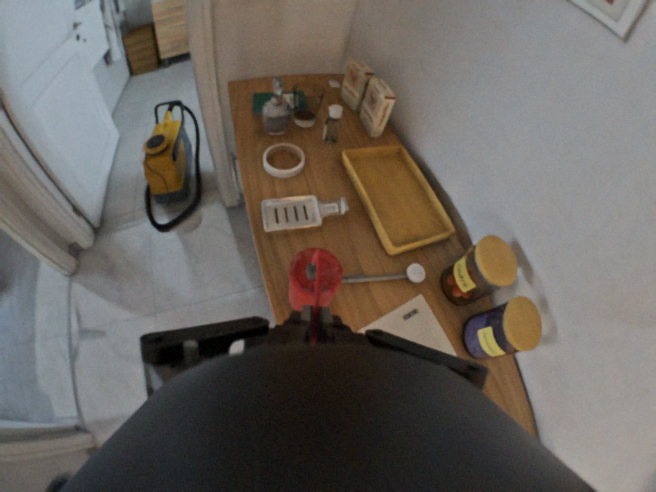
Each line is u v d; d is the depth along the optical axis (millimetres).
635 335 192
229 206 1368
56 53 490
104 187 1229
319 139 598
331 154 581
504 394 402
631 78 124
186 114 1668
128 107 1633
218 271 1209
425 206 557
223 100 811
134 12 1395
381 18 548
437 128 531
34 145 518
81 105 869
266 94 640
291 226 462
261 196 495
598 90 183
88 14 660
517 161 368
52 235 818
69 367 781
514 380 418
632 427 158
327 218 496
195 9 458
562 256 323
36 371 675
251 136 566
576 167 264
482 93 384
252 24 589
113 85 1508
